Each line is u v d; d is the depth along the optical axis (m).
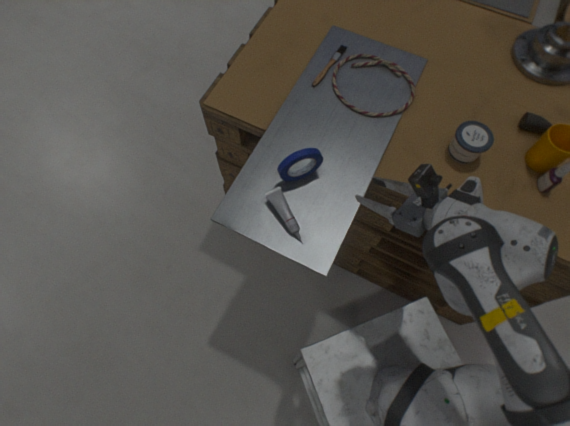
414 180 0.645
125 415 1.593
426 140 1.111
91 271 1.837
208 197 1.996
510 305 0.461
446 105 1.162
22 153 2.100
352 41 1.258
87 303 1.777
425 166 0.655
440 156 1.090
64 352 1.691
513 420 0.440
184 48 2.411
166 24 2.494
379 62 1.203
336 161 1.075
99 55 2.386
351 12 1.320
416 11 1.323
